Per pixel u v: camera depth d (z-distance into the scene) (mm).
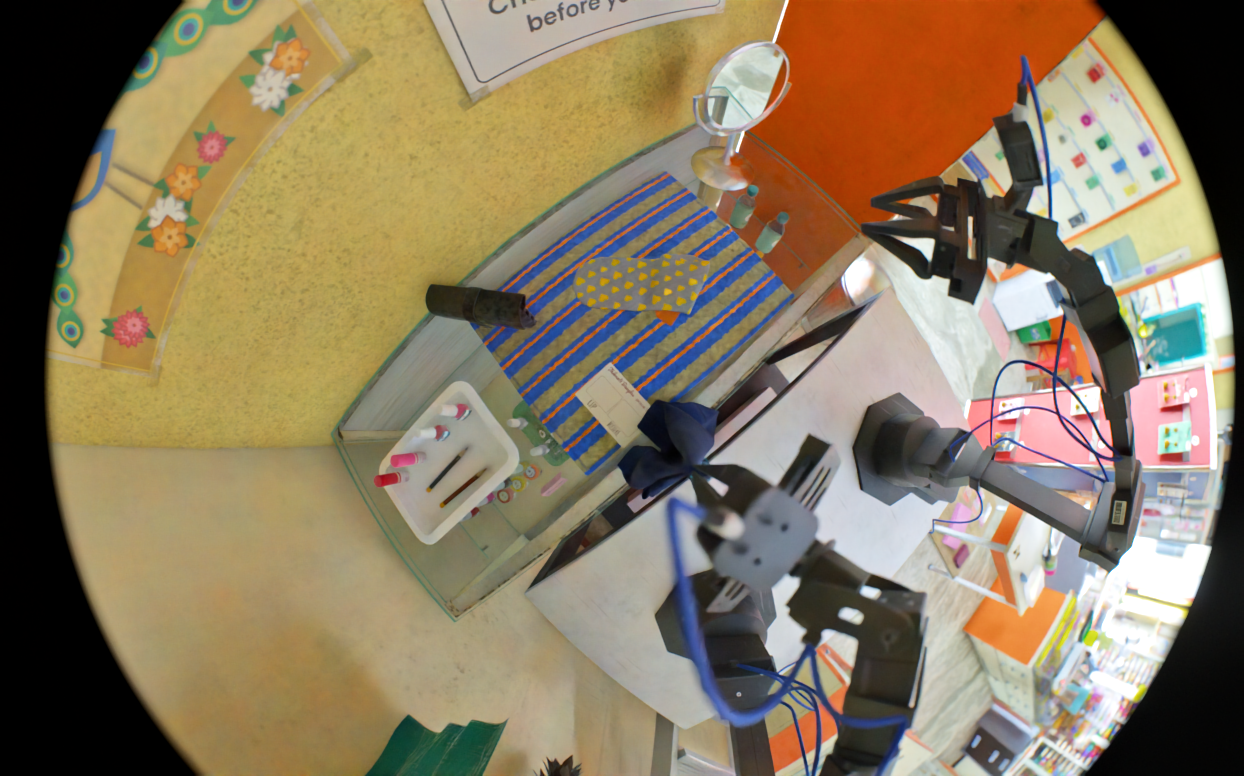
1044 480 422
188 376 122
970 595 1194
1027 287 1112
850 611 426
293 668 125
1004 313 1408
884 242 209
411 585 423
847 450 469
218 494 167
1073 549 680
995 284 1517
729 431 1067
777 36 366
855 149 471
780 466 467
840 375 486
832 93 402
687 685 411
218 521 148
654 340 459
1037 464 412
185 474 121
